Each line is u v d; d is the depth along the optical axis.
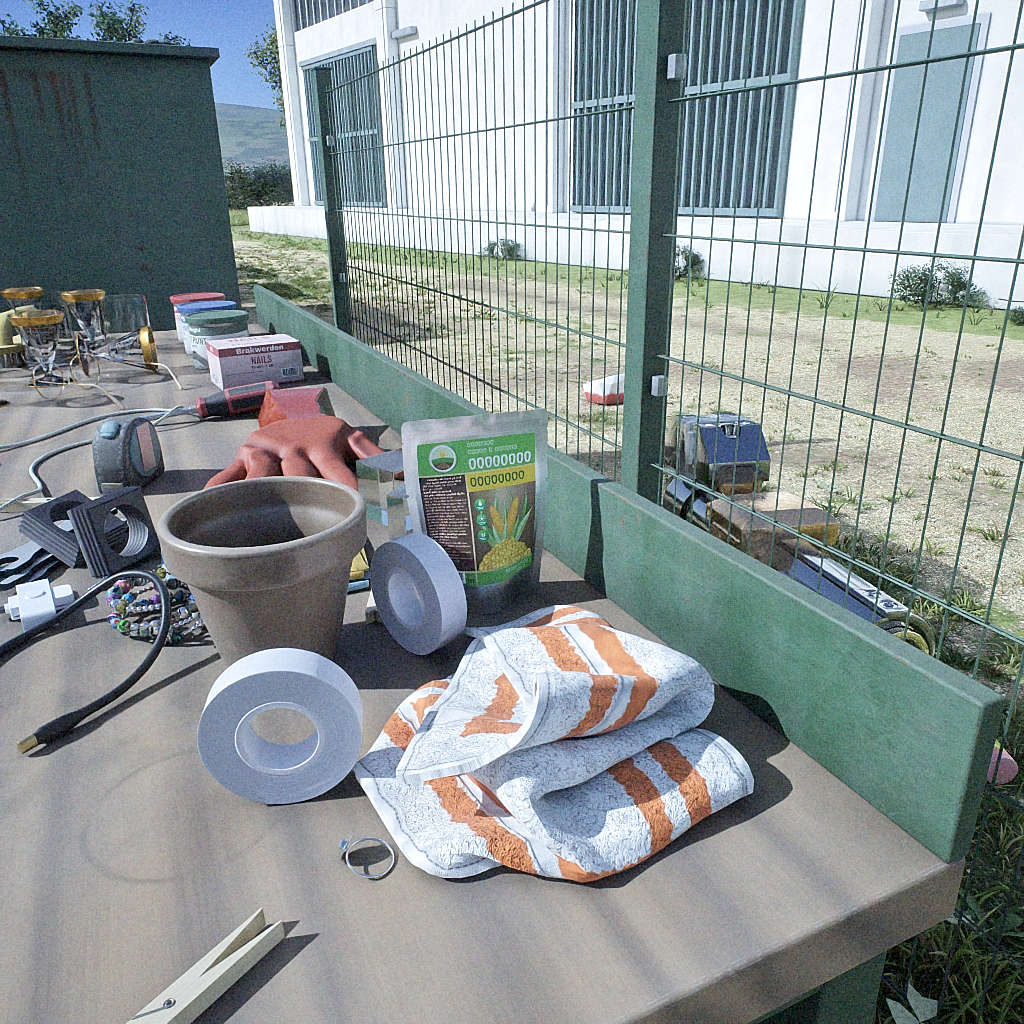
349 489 0.496
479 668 0.447
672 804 0.362
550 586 0.595
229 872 0.349
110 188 1.853
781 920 0.323
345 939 0.317
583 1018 0.286
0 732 0.442
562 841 0.337
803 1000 0.393
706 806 0.366
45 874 0.349
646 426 1.496
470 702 0.417
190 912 0.330
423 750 0.367
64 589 0.575
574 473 0.588
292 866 0.352
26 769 0.413
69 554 0.627
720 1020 0.310
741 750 0.420
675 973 0.302
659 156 1.332
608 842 0.349
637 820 0.356
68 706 0.463
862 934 0.335
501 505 0.546
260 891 0.339
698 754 0.387
